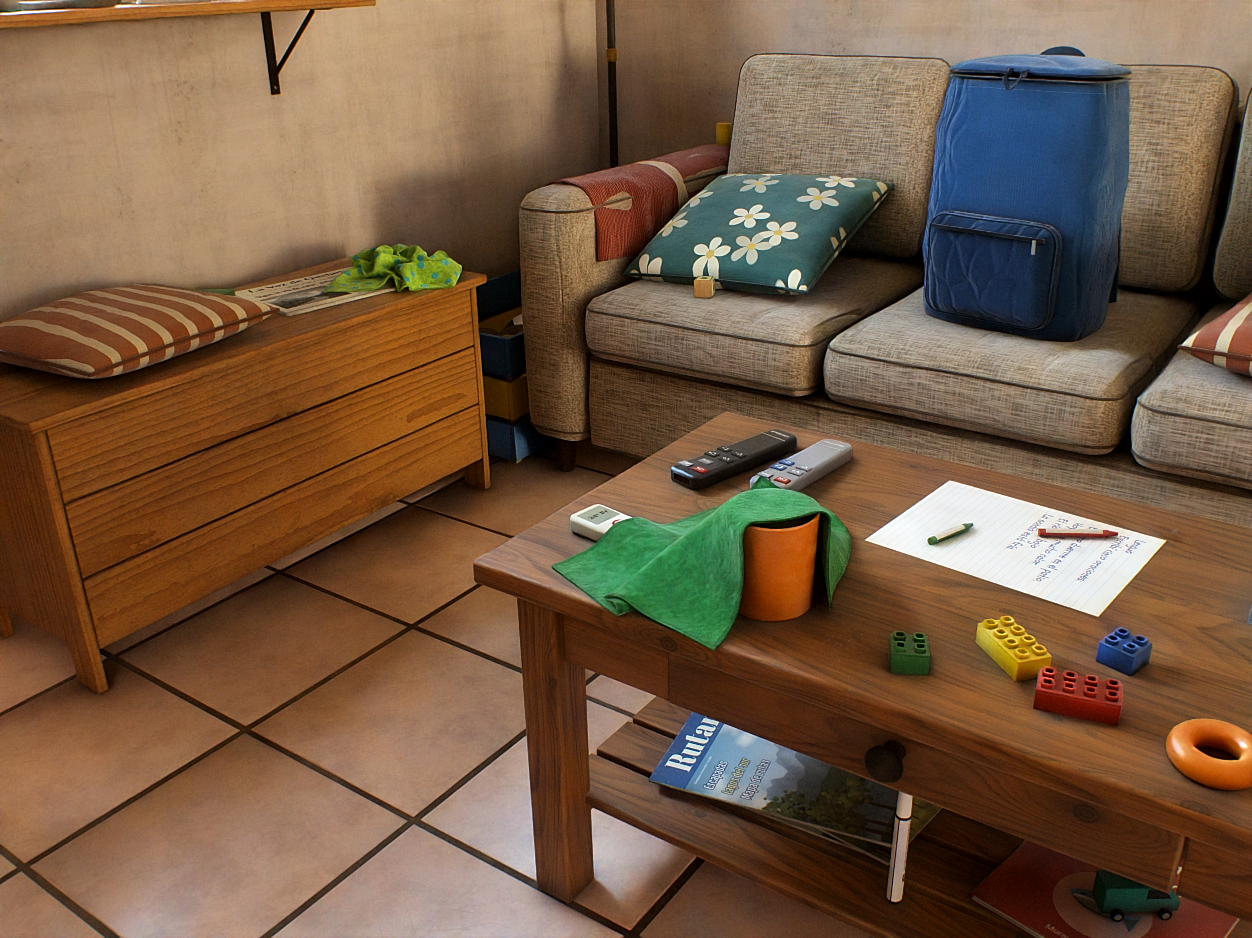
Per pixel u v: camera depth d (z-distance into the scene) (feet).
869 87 7.352
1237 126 6.577
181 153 6.762
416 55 8.109
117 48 6.286
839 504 4.047
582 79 9.697
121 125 6.410
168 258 6.850
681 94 9.433
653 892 4.294
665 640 3.327
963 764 3.023
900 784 3.170
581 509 4.057
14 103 5.892
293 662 5.802
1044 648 3.027
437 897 4.293
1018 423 5.691
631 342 6.898
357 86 7.737
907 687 3.011
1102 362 5.625
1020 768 2.769
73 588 5.319
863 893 3.673
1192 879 2.760
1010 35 7.773
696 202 7.432
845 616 3.349
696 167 8.030
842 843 3.874
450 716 5.352
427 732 5.242
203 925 4.179
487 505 7.471
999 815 3.011
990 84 5.755
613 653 3.693
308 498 6.407
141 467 5.477
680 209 7.523
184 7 5.780
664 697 3.625
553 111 9.480
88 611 5.409
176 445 5.614
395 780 4.930
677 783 4.122
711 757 4.255
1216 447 5.151
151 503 5.568
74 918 4.216
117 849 4.557
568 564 3.665
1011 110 5.706
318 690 5.569
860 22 8.351
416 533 7.119
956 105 5.904
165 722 5.347
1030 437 5.697
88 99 6.217
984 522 3.887
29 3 5.331
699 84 9.304
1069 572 3.554
